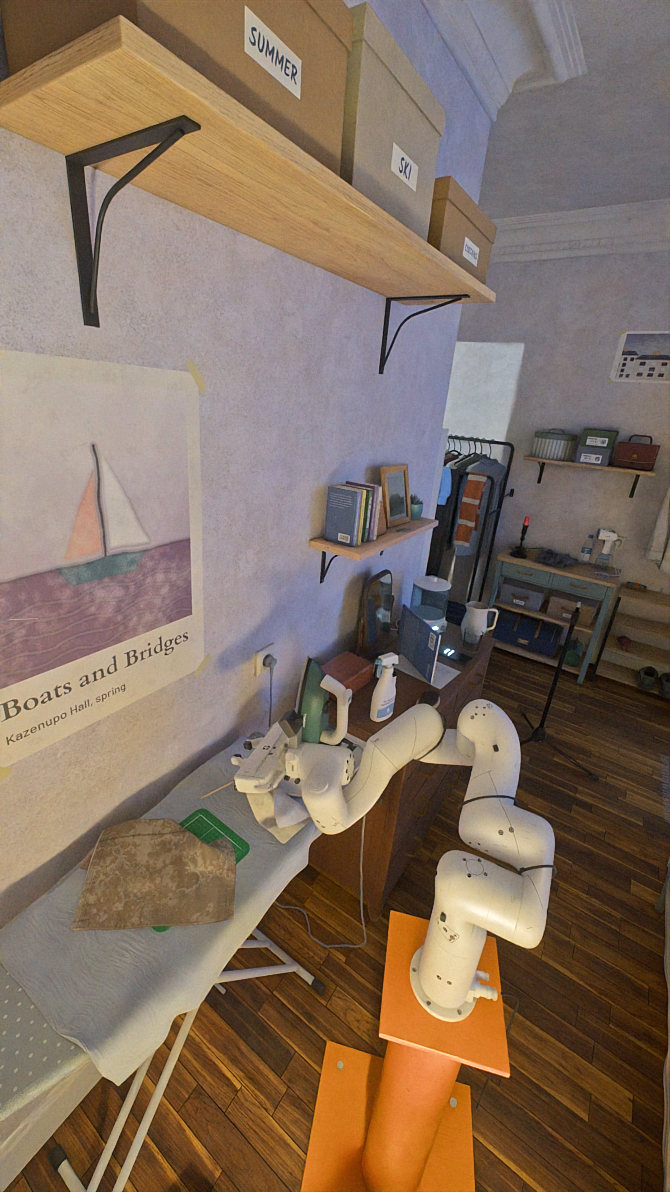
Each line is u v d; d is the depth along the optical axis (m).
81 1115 1.254
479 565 4.051
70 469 0.806
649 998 1.605
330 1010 1.508
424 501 2.169
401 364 1.646
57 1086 1.202
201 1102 1.293
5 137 0.620
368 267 1.134
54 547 0.821
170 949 0.846
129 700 1.052
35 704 0.871
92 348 0.783
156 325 0.864
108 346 0.803
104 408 0.825
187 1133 1.238
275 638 1.467
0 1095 0.661
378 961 1.649
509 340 3.447
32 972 0.798
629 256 2.945
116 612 0.961
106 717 1.014
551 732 2.899
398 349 1.601
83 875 0.958
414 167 0.933
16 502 0.751
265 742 1.058
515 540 3.822
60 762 0.951
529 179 2.519
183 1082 1.327
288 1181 1.175
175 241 0.850
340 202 0.765
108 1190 1.141
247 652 1.367
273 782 0.947
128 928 0.872
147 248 0.812
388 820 1.553
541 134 2.100
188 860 0.999
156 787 1.206
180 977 0.805
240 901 0.932
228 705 1.362
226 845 1.040
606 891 1.955
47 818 0.962
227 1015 1.476
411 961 0.909
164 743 1.185
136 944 0.850
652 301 2.943
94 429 0.821
